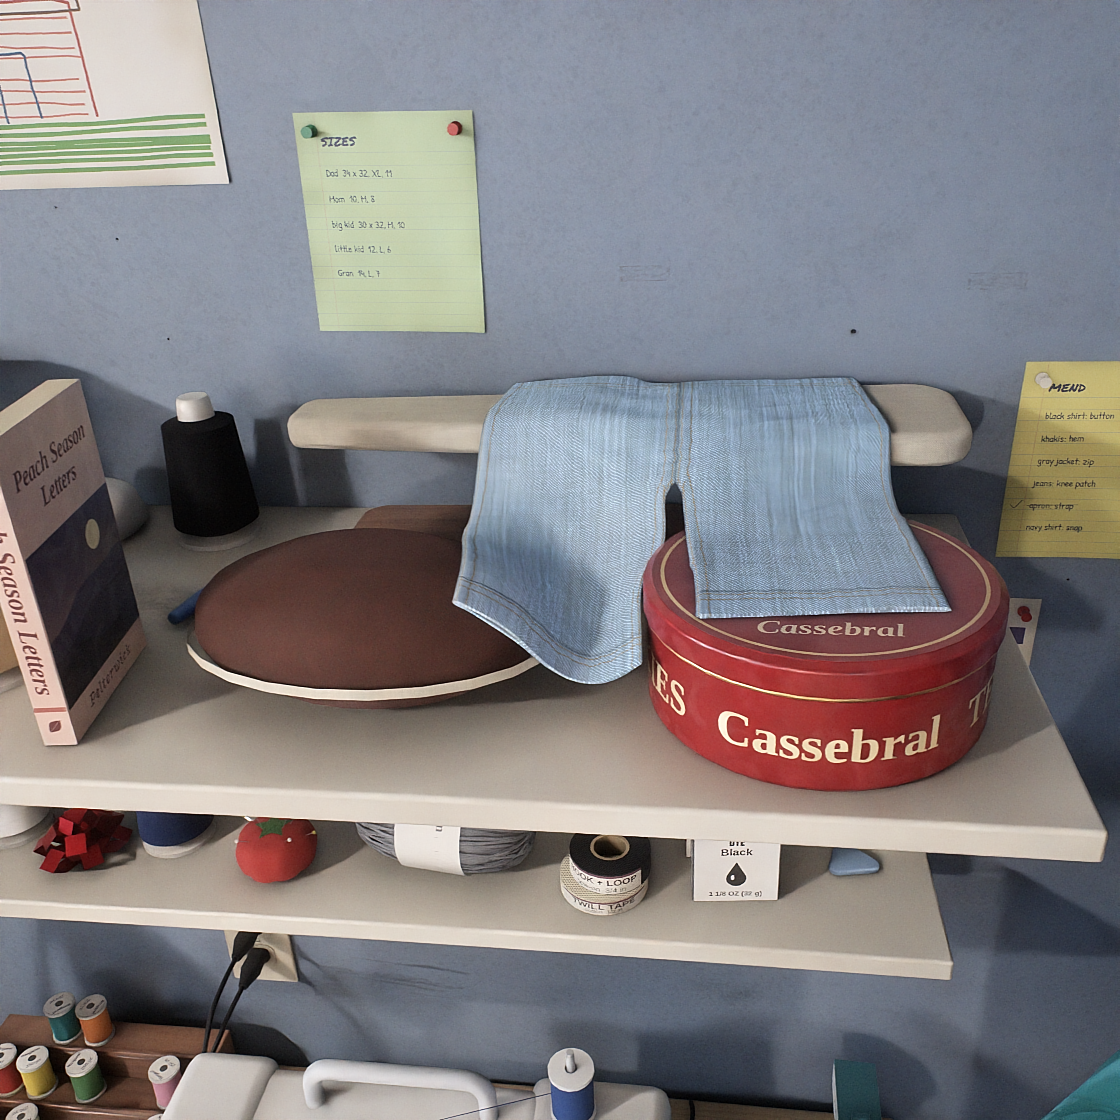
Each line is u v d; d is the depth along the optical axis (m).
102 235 0.806
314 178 0.766
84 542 0.610
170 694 0.637
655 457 0.679
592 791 0.538
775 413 0.698
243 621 0.580
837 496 0.646
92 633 0.616
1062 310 0.740
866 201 0.726
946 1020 1.045
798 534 0.613
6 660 0.642
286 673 0.569
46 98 0.765
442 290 0.790
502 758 0.566
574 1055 0.770
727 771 0.548
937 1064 1.072
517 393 0.761
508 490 0.694
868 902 0.854
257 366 0.836
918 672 0.498
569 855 0.896
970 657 0.510
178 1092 0.806
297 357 0.828
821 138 0.712
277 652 0.568
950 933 0.996
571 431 0.703
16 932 1.163
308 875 0.910
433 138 0.743
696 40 0.696
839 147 0.713
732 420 0.692
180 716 0.616
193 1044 1.122
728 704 0.529
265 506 0.887
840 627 0.524
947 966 0.799
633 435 0.692
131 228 0.800
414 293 0.793
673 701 0.564
